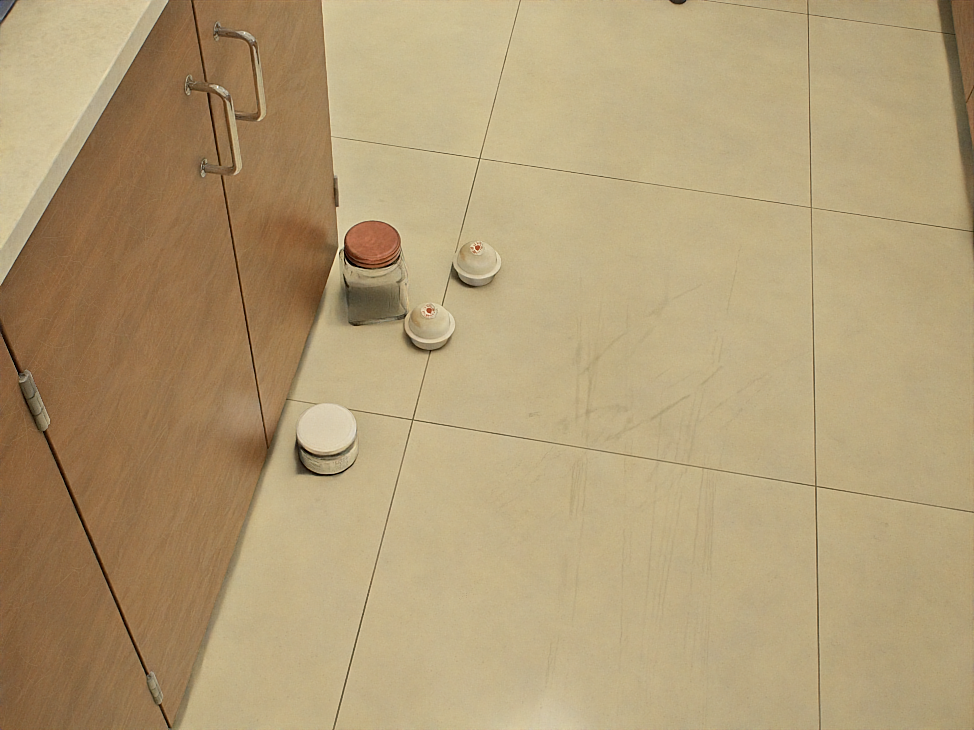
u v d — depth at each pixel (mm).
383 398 1760
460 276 1917
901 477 1713
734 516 1657
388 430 1724
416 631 1523
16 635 887
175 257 1102
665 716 1466
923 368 1847
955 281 1972
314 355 1807
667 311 1899
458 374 1796
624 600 1566
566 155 2129
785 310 1912
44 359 859
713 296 1924
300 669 1483
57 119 827
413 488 1662
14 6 908
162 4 946
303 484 1658
